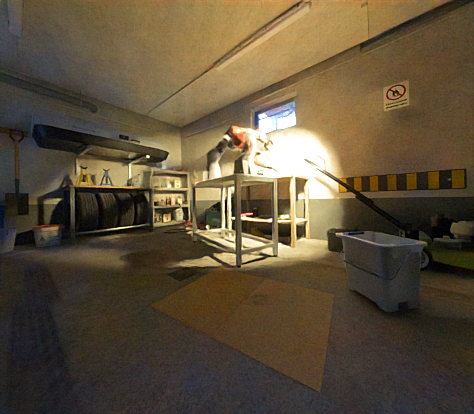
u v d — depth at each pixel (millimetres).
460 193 1587
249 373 577
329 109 2250
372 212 1984
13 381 566
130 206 2867
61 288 1168
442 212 1655
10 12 1564
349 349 659
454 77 1603
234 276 1286
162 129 3970
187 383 549
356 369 583
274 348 666
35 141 2394
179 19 1731
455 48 1598
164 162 3992
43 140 2165
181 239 2527
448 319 806
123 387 541
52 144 2322
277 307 913
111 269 1475
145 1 1568
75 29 1810
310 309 892
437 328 753
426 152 1717
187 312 888
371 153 1986
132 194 3087
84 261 1685
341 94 2165
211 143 3635
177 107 3384
